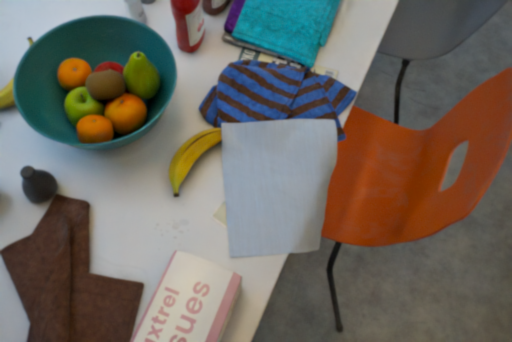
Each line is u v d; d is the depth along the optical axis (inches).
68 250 31.85
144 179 35.72
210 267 30.10
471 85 75.87
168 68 36.17
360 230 46.28
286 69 38.98
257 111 37.35
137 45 37.79
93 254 33.17
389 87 75.38
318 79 38.98
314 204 35.40
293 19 39.96
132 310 31.44
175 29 39.13
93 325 30.69
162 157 36.57
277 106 37.26
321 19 40.23
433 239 64.66
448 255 63.76
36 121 33.83
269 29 40.27
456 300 61.23
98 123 34.12
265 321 59.46
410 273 62.57
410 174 47.85
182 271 29.95
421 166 47.15
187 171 34.87
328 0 41.06
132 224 34.17
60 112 36.90
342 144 51.09
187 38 39.27
